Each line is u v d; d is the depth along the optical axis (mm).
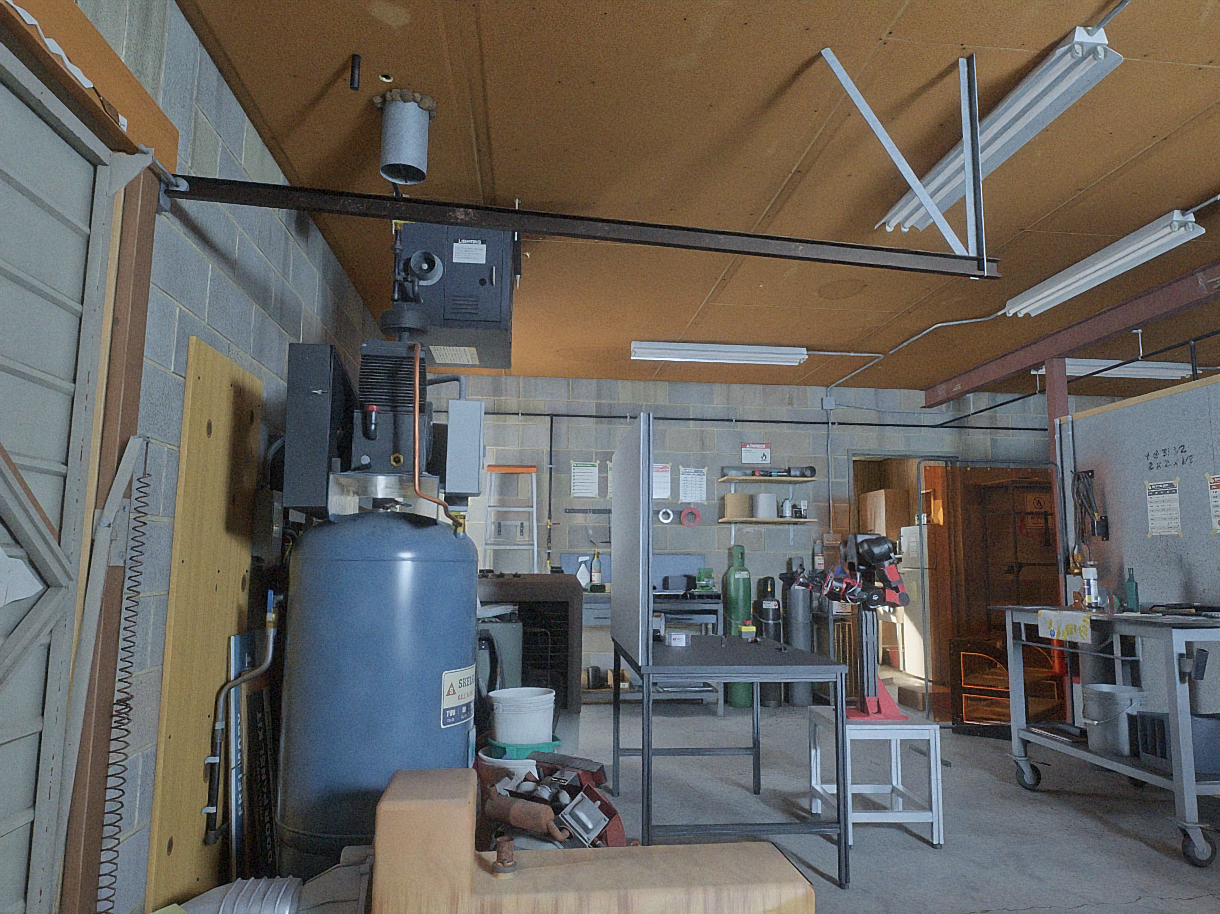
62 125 1737
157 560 2201
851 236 3763
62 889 1770
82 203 1882
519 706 3146
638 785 4049
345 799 2341
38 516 1669
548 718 3212
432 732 2456
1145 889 2788
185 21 2291
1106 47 2284
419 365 2551
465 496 2718
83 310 1868
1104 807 3743
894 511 9597
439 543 2542
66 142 1811
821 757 4676
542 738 3176
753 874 1913
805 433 6864
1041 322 5051
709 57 2443
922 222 3439
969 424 7032
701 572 6080
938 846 3174
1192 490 4099
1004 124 2646
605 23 2293
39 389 1735
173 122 2231
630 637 3088
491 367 3933
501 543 6373
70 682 1821
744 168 3127
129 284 1949
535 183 3268
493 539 6331
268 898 2005
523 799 2525
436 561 2516
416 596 2464
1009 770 4413
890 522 9574
